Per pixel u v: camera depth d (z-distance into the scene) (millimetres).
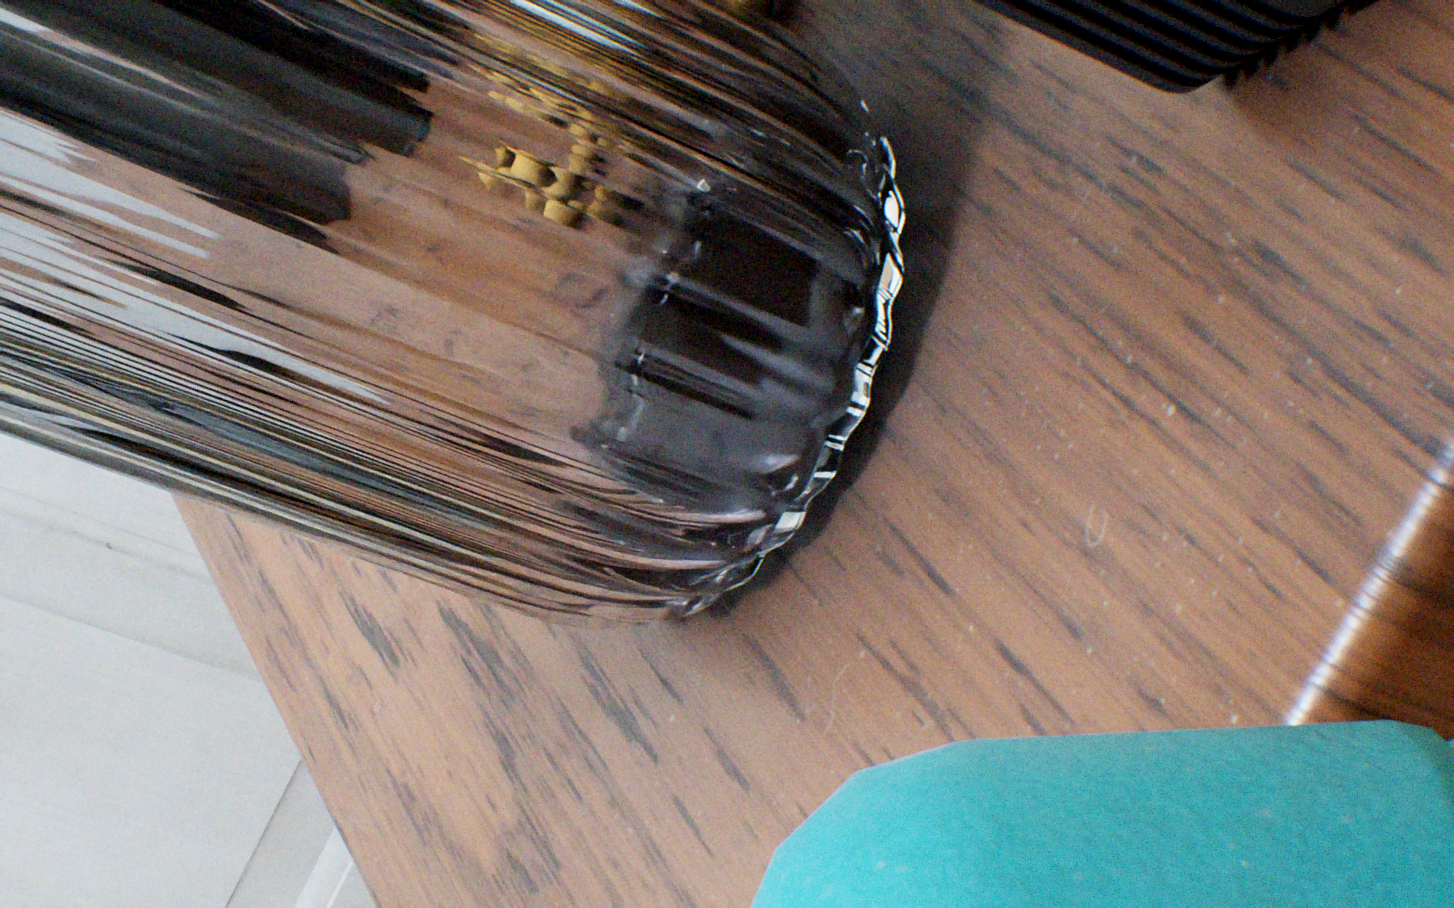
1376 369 267
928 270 328
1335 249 276
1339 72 283
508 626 381
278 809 1662
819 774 317
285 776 1655
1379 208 273
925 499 316
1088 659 287
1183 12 284
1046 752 93
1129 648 283
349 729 409
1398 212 270
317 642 425
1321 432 270
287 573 440
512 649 379
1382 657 260
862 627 319
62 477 1557
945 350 321
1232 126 293
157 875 1657
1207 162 295
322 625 425
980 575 305
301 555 438
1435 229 266
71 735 1613
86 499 1565
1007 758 92
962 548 308
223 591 458
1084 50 289
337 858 1683
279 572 442
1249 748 92
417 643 400
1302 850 88
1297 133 285
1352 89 281
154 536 1582
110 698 1611
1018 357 310
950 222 328
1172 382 289
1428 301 264
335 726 412
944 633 307
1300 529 269
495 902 363
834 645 322
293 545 441
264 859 1673
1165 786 90
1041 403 305
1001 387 311
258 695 1632
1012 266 316
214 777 1644
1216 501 279
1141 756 92
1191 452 284
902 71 345
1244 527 275
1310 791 90
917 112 340
